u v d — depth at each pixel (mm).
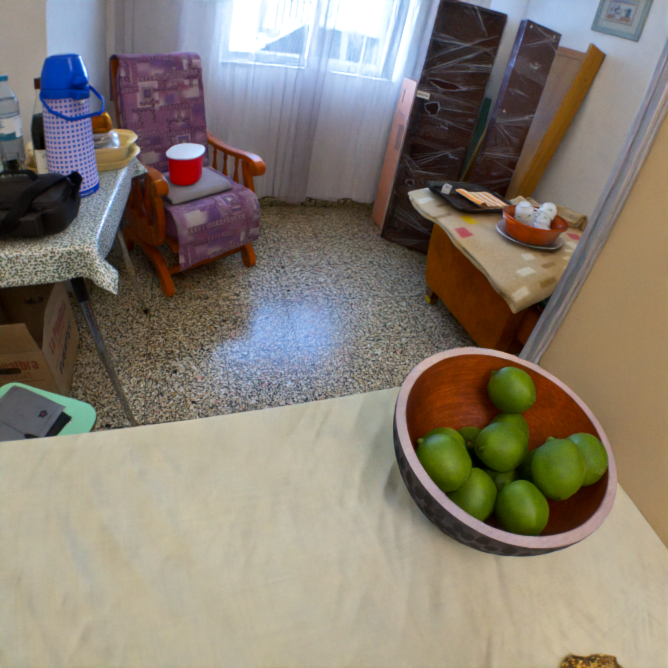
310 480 529
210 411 1462
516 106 2049
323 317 2023
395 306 2222
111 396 1392
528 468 498
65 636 302
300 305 2058
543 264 1563
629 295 586
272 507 487
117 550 392
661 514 541
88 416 834
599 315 644
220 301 1951
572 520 443
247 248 2149
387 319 2119
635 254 568
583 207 2224
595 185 2121
